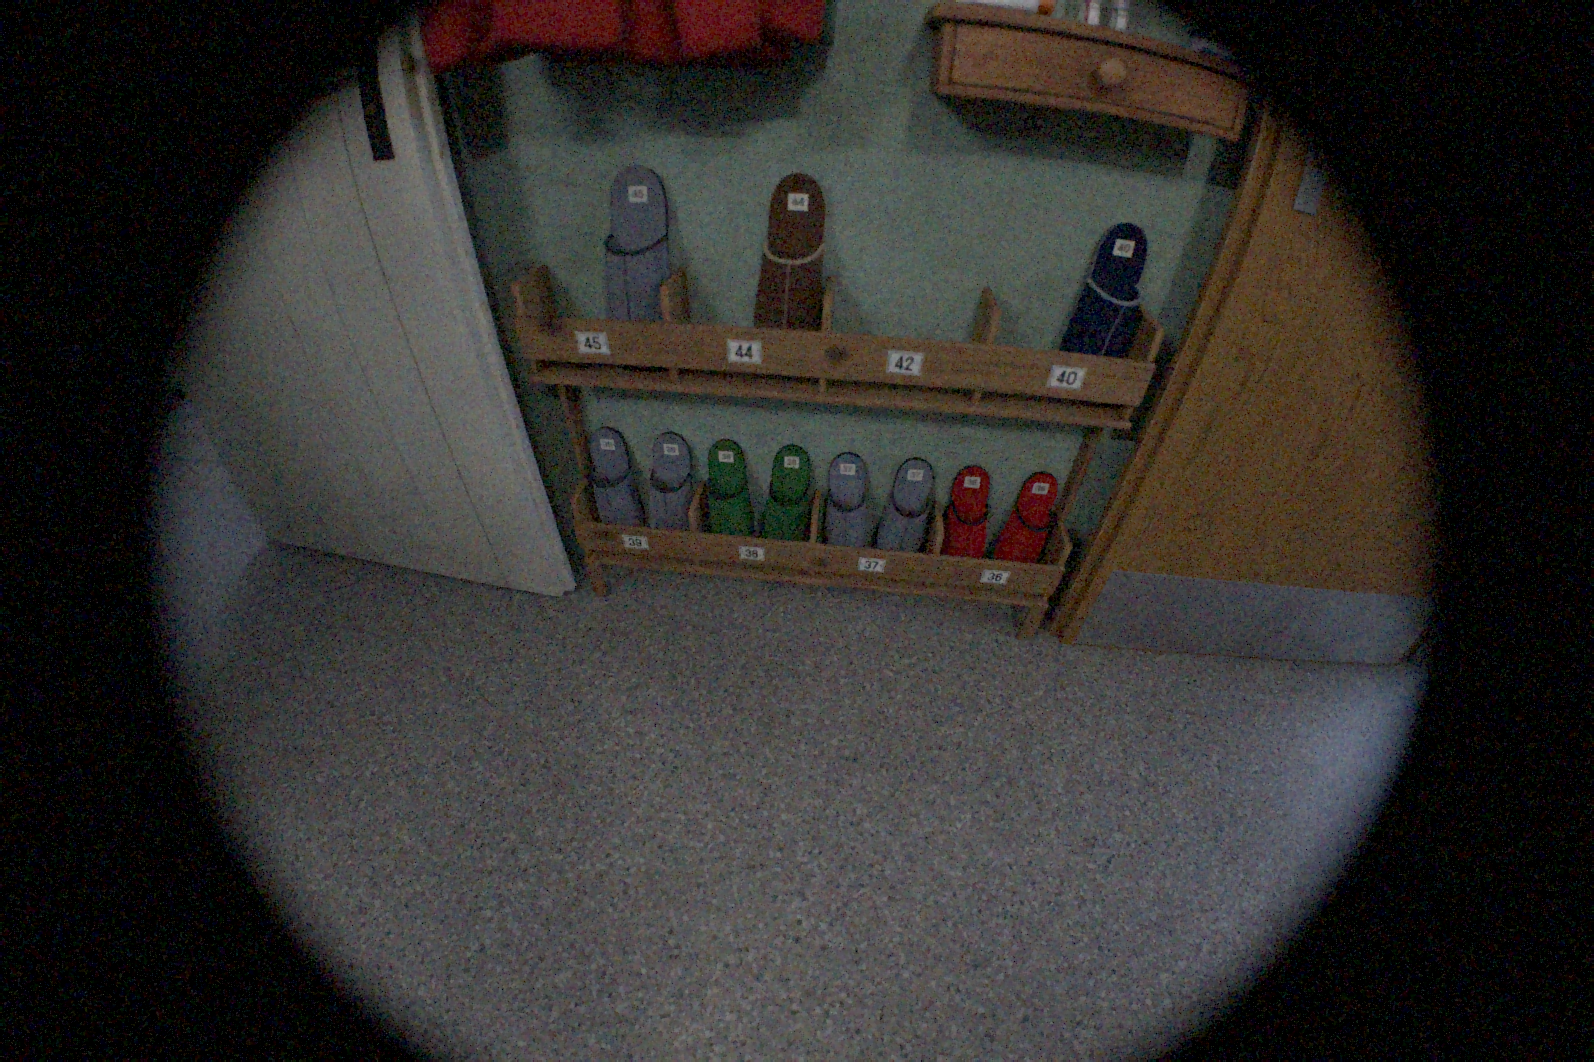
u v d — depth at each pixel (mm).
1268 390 759
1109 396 815
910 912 803
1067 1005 699
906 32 642
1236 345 725
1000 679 1123
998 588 1103
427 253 760
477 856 838
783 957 755
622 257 791
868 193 780
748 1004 708
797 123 730
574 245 872
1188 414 804
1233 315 700
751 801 931
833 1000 714
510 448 993
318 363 930
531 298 863
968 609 1262
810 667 1136
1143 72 541
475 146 779
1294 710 1056
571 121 750
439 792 912
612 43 535
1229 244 660
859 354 821
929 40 645
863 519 1108
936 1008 705
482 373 888
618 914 790
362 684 1064
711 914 797
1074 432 991
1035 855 865
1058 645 1189
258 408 1036
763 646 1173
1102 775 967
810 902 814
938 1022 692
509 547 1163
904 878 841
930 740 1021
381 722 1004
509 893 800
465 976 705
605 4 514
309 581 1268
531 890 807
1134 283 789
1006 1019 691
